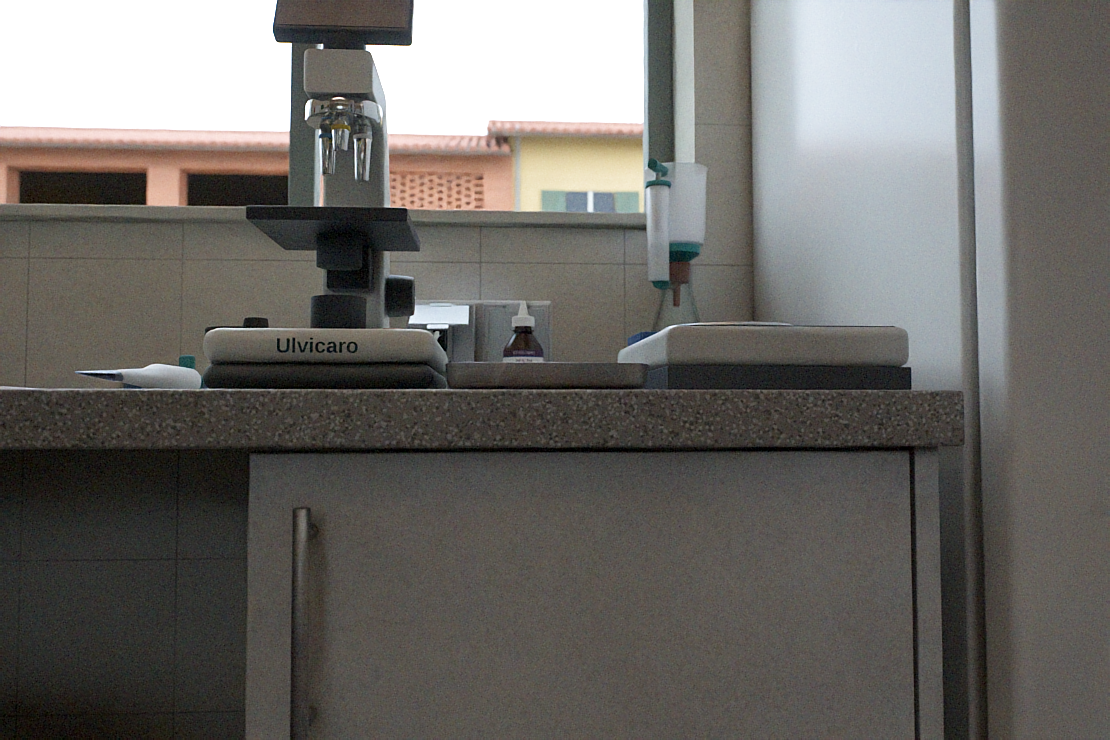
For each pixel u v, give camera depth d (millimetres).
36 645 1188
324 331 707
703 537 670
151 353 1217
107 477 1205
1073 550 630
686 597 667
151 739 1192
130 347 1216
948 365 721
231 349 698
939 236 736
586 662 659
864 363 696
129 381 734
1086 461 634
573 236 1265
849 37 921
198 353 1222
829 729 669
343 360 708
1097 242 643
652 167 1087
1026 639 626
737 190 1284
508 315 1091
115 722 1190
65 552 1197
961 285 704
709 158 1284
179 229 1228
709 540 670
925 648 677
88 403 606
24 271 1211
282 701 643
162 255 1225
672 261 1149
